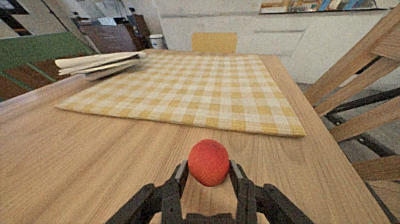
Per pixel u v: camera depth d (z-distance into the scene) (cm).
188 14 138.9
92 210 11.5
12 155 16.5
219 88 27.3
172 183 8.7
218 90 26.6
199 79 31.6
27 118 22.7
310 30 115.9
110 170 14.4
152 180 13.4
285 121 17.6
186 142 17.2
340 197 11.6
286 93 26.4
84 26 219.0
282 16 115.4
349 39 112.3
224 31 139.8
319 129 18.2
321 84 28.9
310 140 16.8
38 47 36.2
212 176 10.1
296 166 14.0
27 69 79.6
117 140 17.9
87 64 29.9
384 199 63.0
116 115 21.3
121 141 17.7
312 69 142.1
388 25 18.7
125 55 30.6
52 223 10.8
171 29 157.4
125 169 14.4
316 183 12.6
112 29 205.1
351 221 10.3
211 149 11.1
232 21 129.8
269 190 7.9
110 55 31.2
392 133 95.4
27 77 80.2
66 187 13.1
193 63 41.4
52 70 90.5
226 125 17.7
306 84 162.4
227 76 32.3
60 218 11.1
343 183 12.5
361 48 21.8
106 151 16.5
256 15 120.8
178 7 135.4
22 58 34.0
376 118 18.9
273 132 16.5
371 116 19.5
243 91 25.4
